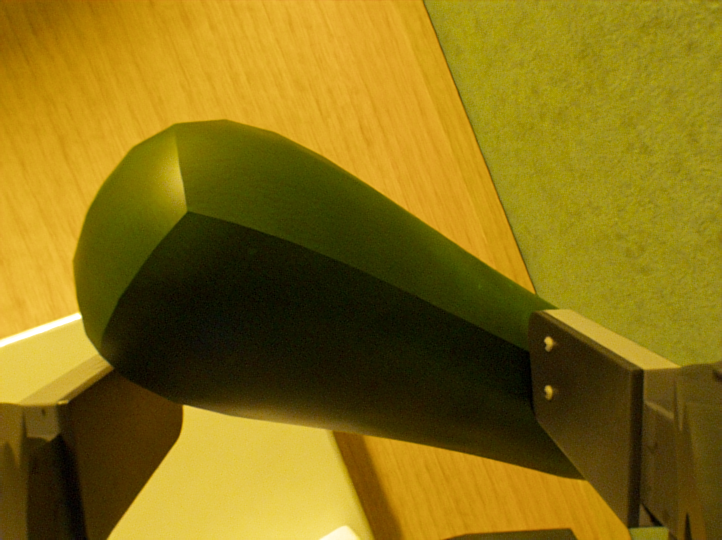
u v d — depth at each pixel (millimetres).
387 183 306
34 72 249
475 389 94
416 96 263
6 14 248
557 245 238
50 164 247
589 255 223
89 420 66
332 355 72
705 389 54
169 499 221
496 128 247
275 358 67
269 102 287
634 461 65
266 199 63
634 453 65
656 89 171
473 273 97
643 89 175
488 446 109
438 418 95
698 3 151
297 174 68
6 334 233
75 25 257
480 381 94
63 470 63
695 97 161
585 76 193
